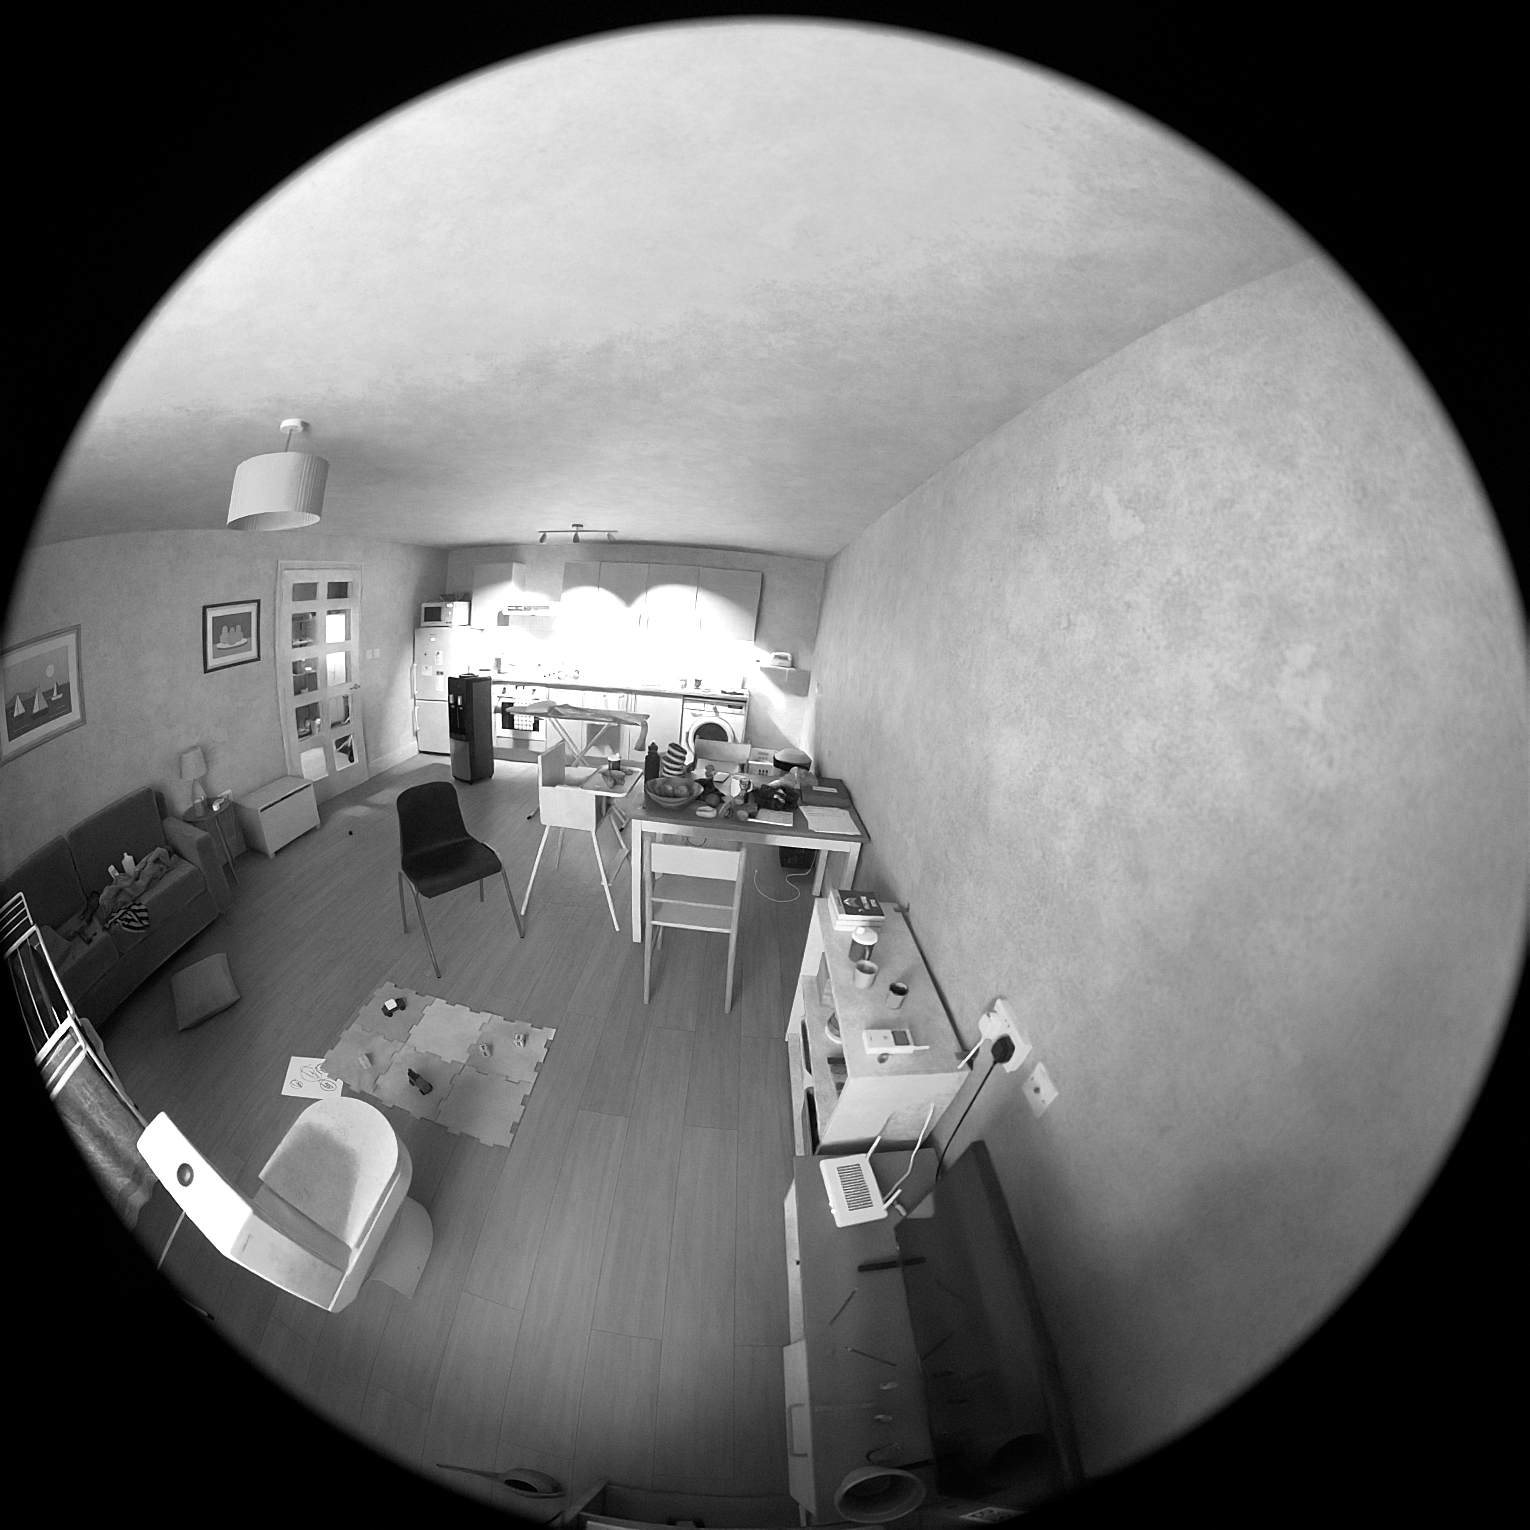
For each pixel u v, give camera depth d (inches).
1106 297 13.88
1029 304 18.30
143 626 37.38
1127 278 11.02
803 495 87.90
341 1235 15.61
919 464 59.23
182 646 52.48
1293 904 11.90
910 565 74.32
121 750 36.23
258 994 48.13
